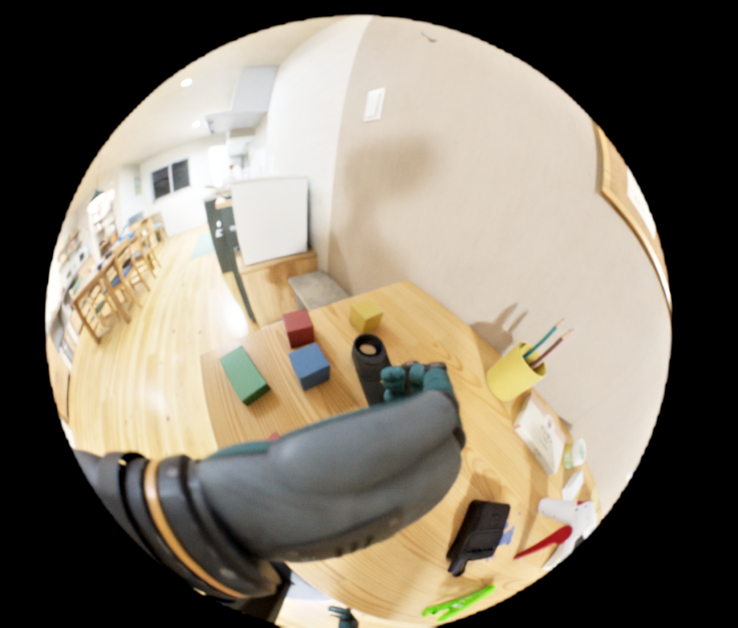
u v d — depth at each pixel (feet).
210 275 5.014
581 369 0.518
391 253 1.551
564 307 0.581
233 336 3.487
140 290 3.914
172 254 6.108
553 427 0.559
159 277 4.628
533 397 0.714
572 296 0.521
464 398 0.759
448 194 0.910
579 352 0.528
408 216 1.240
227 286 4.690
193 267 5.306
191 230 8.955
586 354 0.483
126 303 3.284
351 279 2.263
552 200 0.421
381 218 1.466
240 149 5.467
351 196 1.640
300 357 0.663
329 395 0.702
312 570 0.191
